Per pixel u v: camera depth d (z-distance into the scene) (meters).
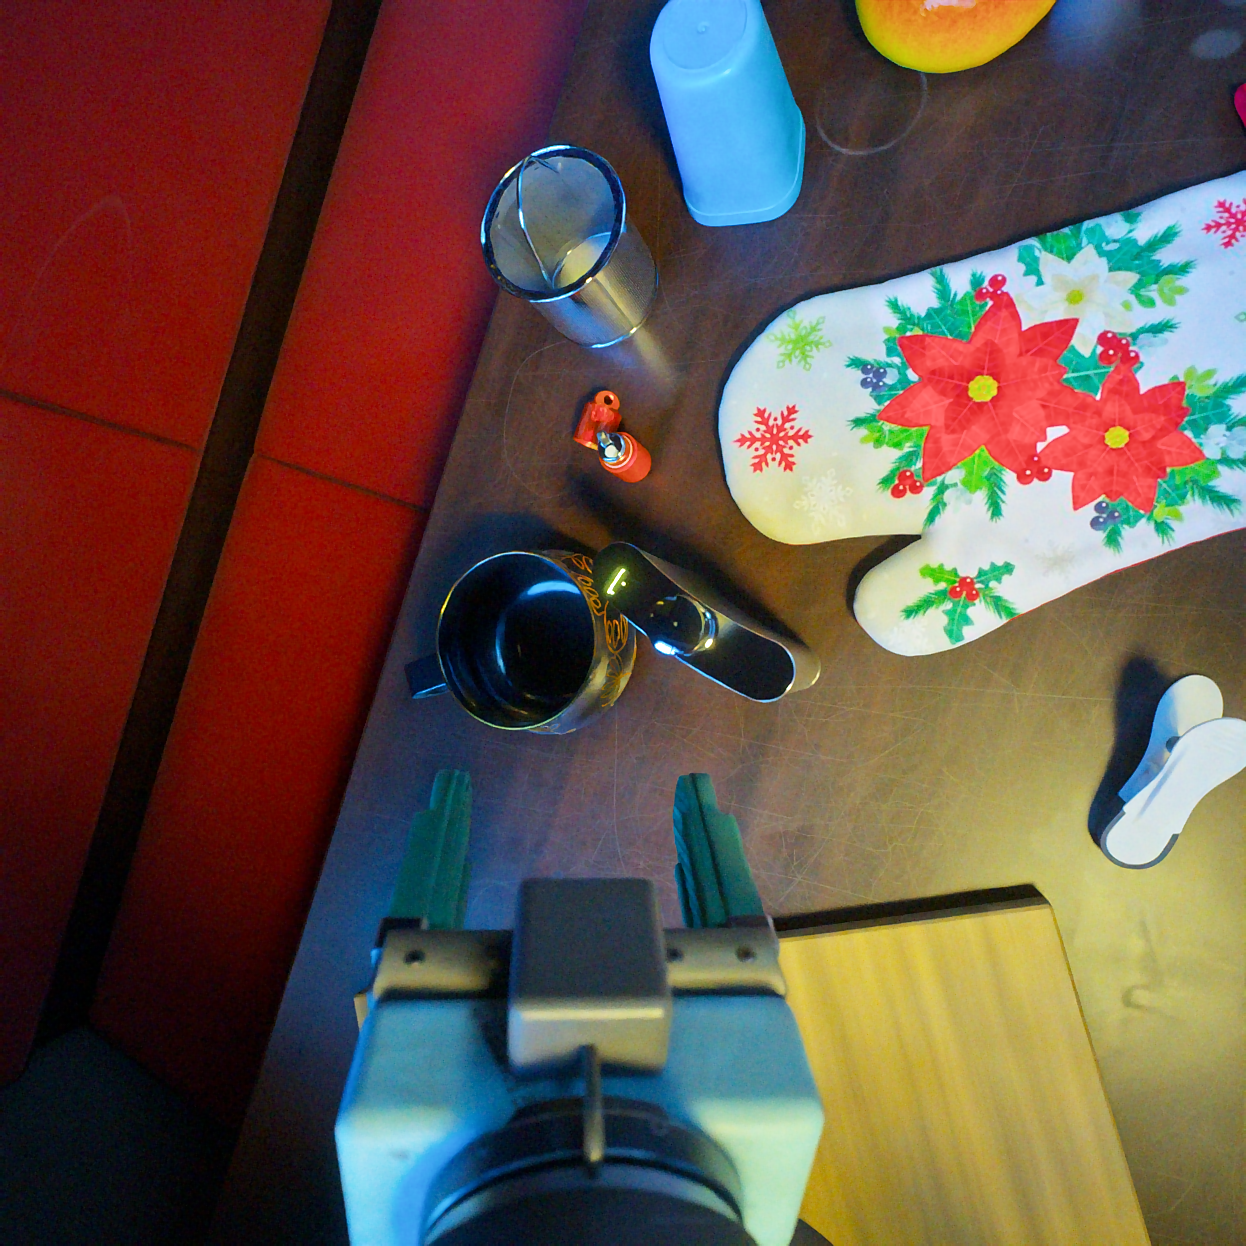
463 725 0.466
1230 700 0.341
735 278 0.422
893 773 0.385
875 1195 0.363
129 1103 0.889
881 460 0.370
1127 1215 0.330
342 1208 0.479
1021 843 0.365
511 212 0.401
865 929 0.371
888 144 0.399
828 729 0.396
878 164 0.400
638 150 0.444
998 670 0.371
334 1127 0.483
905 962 0.363
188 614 0.917
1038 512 0.349
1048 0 0.355
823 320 0.388
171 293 0.716
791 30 0.418
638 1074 0.154
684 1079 0.156
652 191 0.440
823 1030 0.374
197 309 0.745
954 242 0.386
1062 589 0.351
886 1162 0.362
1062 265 0.351
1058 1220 0.339
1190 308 0.332
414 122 0.835
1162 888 0.346
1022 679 0.368
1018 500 0.351
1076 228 0.353
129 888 0.929
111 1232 0.745
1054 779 0.362
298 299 0.886
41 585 0.693
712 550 0.420
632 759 0.430
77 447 0.684
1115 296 0.340
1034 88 0.377
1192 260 0.333
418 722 0.476
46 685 0.726
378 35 0.863
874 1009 0.367
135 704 0.890
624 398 0.441
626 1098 0.149
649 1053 0.152
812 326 0.390
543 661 0.444
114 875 0.941
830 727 0.396
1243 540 0.342
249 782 0.871
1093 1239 0.334
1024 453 0.348
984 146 0.384
